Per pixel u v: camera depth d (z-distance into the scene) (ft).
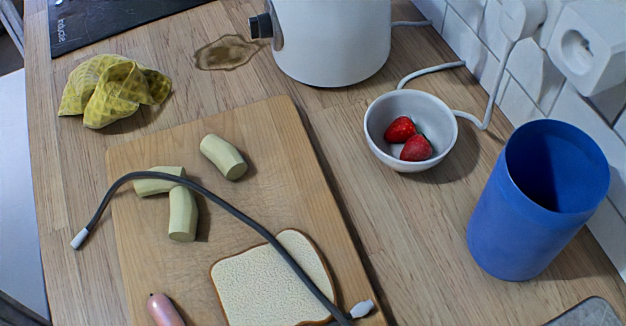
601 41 1.274
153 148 2.017
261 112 2.106
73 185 2.011
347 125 2.153
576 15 1.328
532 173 1.767
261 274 1.680
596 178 1.496
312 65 2.119
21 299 3.964
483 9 2.022
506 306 1.714
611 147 1.598
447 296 1.742
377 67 2.234
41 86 2.327
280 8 2.013
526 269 1.655
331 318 1.603
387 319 1.703
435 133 2.065
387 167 2.036
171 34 2.488
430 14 2.456
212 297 1.679
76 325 1.687
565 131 1.529
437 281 1.774
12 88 5.326
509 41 1.580
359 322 1.629
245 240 1.794
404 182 1.998
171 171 1.843
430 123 2.083
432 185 1.988
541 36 1.511
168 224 1.831
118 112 2.053
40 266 4.139
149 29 2.516
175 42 2.454
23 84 5.352
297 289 1.650
